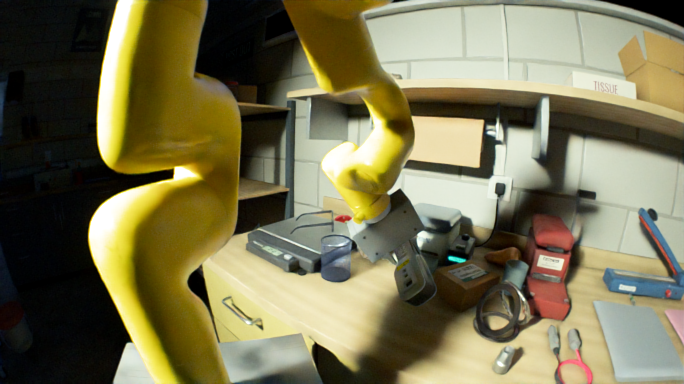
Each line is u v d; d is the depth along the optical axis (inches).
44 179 49.63
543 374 11.34
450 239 28.18
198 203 8.62
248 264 27.02
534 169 29.12
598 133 22.93
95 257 5.39
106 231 5.24
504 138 30.70
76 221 59.78
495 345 15.22
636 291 15.82
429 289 18.32
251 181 60.31
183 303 7.08
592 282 21.02
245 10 58.82
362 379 16.66
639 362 7.59
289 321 19.44
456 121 30.55
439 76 34.76
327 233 32.77
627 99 13.56
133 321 6.04
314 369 14.22
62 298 46.40
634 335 10.32
